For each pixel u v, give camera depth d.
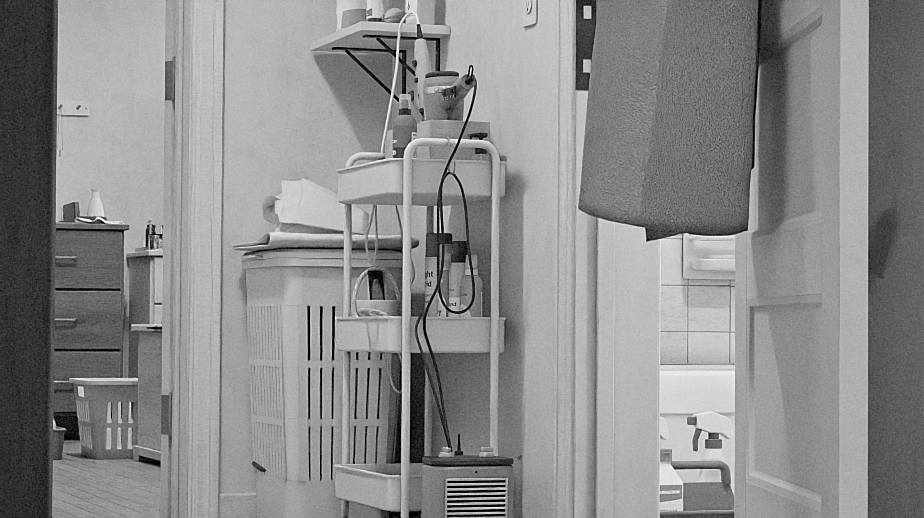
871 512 3.323
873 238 3.330
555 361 4.427
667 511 4.553
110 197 9.937
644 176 3.260
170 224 5.464
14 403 0.735
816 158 3.009
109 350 9.457
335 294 5.019
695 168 3.231
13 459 0.734
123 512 5.785
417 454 5.252
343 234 5.021
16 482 0.735
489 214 4.833
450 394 5.046
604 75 3.279
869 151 3.345
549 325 4.506
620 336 4.409
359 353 5.039
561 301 4.419
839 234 2.806
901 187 3.259
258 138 5.365
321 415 5.351
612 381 4.390
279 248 5.027
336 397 5.025
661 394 4.825
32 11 0.740
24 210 0.737
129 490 6.565
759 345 3.441
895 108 3.278
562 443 4.407
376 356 5.052
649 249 4.433
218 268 5.310
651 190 3.257
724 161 3.215
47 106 0.741
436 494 4.403
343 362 4.940
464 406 4.960
